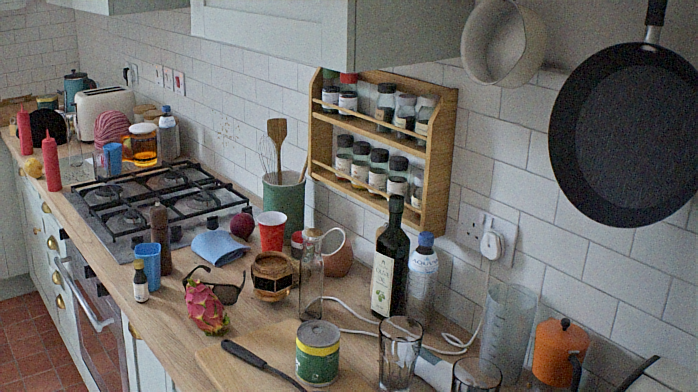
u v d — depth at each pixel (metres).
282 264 1.409
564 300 1.060
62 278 2.440
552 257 1.069
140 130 2.272
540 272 1.099
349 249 1.509
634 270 0.926
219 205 1.895
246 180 2.081
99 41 3.233
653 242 0.889
